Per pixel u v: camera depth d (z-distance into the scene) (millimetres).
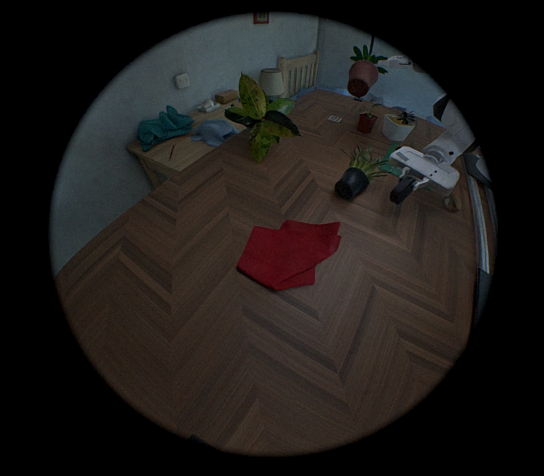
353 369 356
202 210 602
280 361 366
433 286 459
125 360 350
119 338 376
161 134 998
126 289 444
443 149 483
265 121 652
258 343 386
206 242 531
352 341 388
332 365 361
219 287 456
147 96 984
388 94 2156
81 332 371
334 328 404
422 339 384
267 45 1529
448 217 606
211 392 330
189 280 464
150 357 359
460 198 670
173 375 343
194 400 320
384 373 349
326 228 547
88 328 379
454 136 471
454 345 368
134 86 889
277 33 1534
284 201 632
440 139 503
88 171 901
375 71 659
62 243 906
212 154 793
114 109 866
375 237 550
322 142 866
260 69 1626
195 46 1038
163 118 981
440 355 359
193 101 1257
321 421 303
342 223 579
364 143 877
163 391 324
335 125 982
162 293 442
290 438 286
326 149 830
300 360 367
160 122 976
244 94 618
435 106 461
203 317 414
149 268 480
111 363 342
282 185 679
